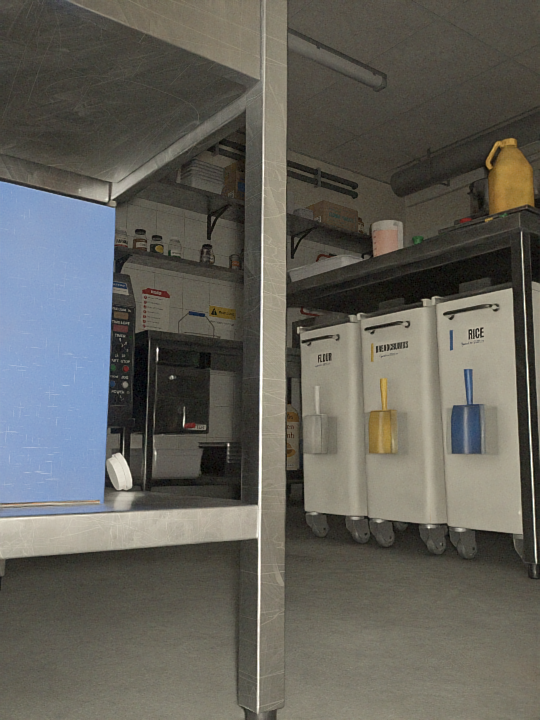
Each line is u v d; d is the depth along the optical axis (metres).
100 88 0.866
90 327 0.730
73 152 1.050
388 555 2.033
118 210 4.180
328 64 3.817
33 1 0.701
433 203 5.548
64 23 0.736
